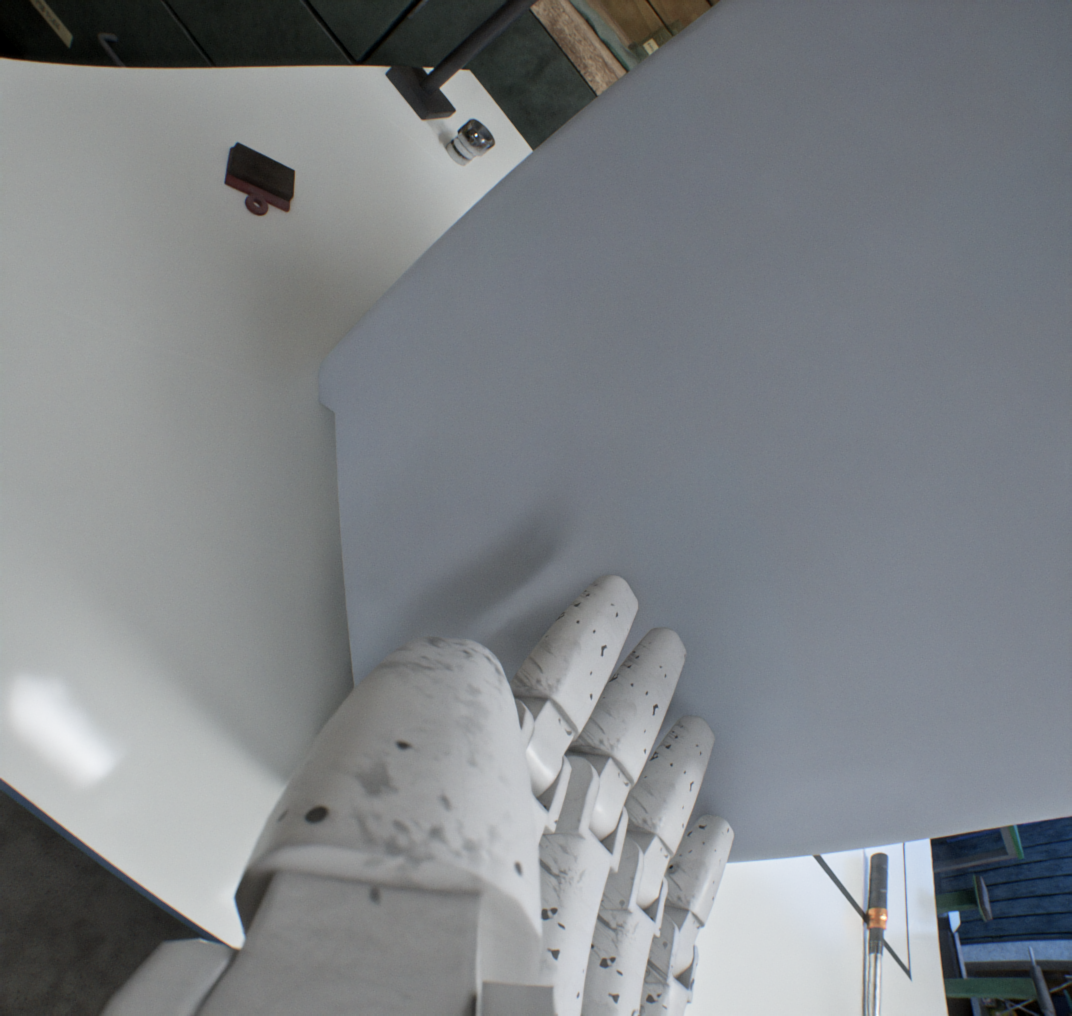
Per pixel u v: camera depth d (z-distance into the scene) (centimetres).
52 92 22.4
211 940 19.0
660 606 15.9
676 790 11.8
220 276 27.7
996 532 10.9
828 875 60.3
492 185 55.9
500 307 21.9
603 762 10.6
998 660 10.5
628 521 17.0
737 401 15.4
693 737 12.7
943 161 12.3
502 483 20.4
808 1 15.1
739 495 15.0
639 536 16.7
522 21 65.2
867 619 12.5
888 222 13.1
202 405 24.9
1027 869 403.3
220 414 25.5
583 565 17.8
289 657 24.3
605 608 10.9
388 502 24.5
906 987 71.4
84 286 21.4
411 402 24.6
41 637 16.6
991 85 11.6
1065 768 9.5
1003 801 10.3
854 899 64.7
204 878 17.9
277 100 35.3
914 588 11.9
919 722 11.4
